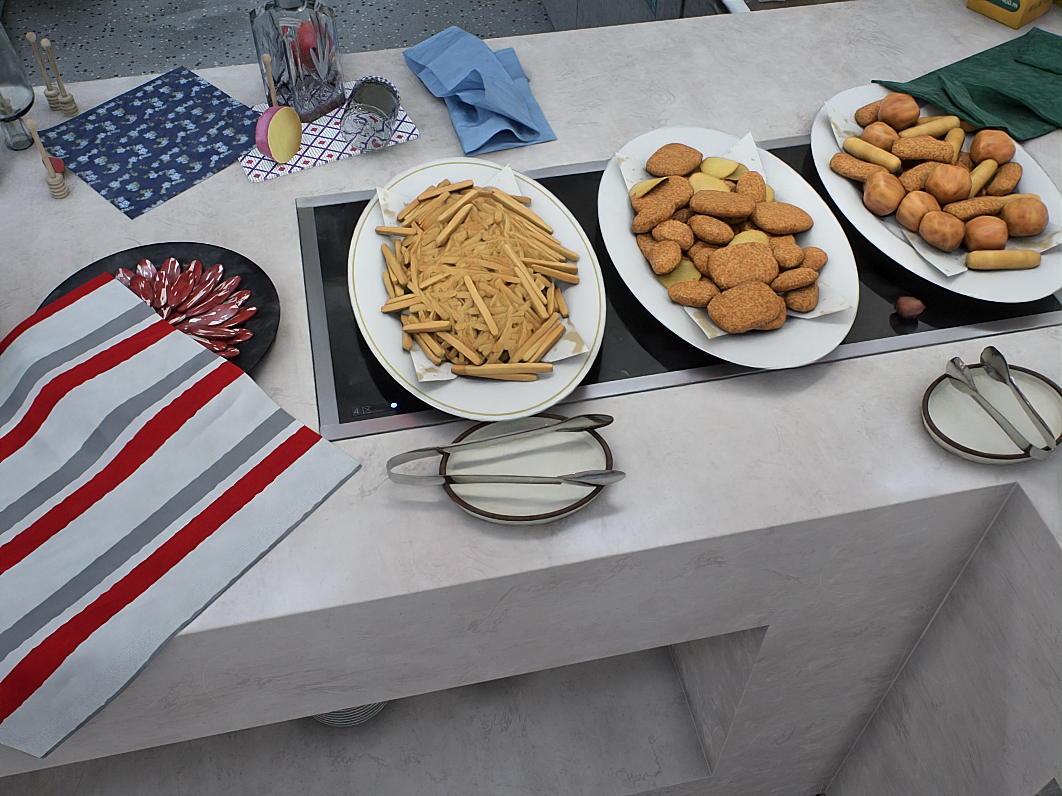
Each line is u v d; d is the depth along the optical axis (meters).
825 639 1.204
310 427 1.052
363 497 0.995
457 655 1.037
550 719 1.536
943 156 1.269
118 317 1.121
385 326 1.113
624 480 1.012
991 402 1.074
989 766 1.151
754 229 1.211
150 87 1.453
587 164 1.345
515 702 1.553
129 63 3.138
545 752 1.503
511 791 1.465
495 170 1.290
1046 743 1.036
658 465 1.024
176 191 1.300
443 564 0.947
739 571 1.032
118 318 1.120
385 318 1.122
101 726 0.989
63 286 1.151
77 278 1.161
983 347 1.136
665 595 1.036
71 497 0.989
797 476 1.017
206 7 3.363
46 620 0.902
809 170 1.343
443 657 1.033
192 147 1.361
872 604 1.159
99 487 0.998
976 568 1.114
